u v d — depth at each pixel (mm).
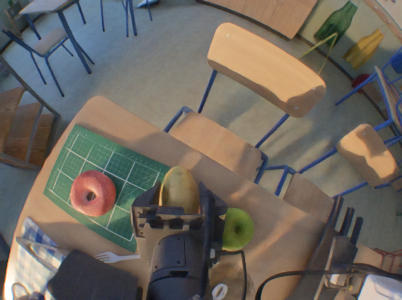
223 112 1234
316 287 218
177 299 79
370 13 775
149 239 153
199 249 144
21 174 843
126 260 232
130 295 66
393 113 591
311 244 277
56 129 1011
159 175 287
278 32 1751
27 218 210
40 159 864
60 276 53
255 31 1729
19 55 1228
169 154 304
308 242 278
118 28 1464
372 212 1147
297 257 265
